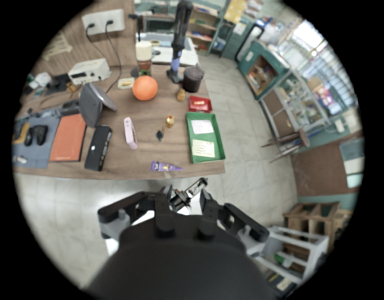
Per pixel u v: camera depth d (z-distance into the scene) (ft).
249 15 3.791
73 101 0.936
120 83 1.301
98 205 2.558
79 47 0.839
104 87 1.230
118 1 0.487
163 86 1.461
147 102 1.305
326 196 2.859
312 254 1.052
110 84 1.269
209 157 1.253
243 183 3.991
